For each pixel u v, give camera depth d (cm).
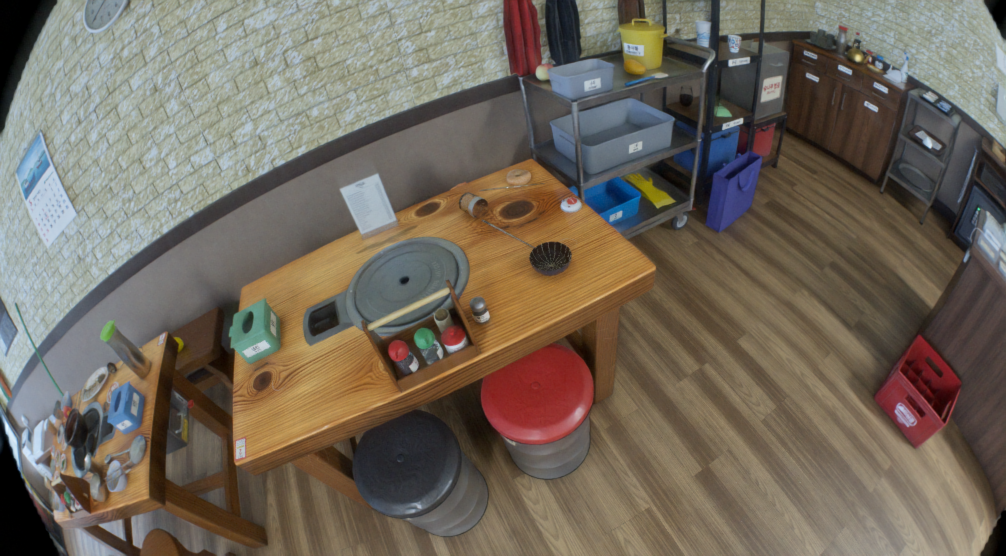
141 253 126.3
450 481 95.6
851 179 226.5
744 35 207.7
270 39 113.5
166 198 123.7
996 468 52.2
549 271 98.3
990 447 62.6
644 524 114.3
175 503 80.0
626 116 193.0
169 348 109.9
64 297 105.1
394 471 97.5
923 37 134.9
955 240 161.2
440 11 138.7
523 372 115.0
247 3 99.5
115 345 84.4
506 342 90.3
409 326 92.5
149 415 84.6
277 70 122.4
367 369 90.0
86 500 54.8
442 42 147.8
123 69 81.8
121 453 73.3
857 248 180.5
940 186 178.5
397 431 106.1
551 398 107.6
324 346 96.9
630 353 164.4
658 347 164.0
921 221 181.0
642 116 185.5
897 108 168.6
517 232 117.4
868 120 196.7
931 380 105.7
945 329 98.3
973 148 131.7
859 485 98.8
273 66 120.5
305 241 172.4
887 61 181.2
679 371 154.0
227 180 136.5
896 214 193.6
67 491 50.0
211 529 94.8
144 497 63.9
